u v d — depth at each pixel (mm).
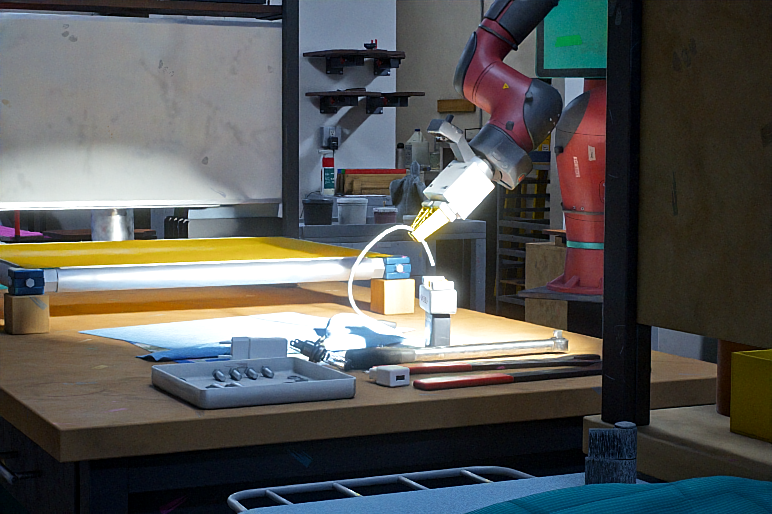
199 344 2257
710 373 2074
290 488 1402
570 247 2901
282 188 3438
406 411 1853
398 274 2721
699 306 1390
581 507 1040
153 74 3293
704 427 1485
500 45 2600
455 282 10408
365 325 2416
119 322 2596
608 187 1492
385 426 1842
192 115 3338
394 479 1447
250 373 1994
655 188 1445
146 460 1753
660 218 1439
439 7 11633
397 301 2717
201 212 3458
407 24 12122
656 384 2010
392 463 1890
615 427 1319
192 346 2248
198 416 1747
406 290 2723
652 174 1448
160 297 2985
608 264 1496
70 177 3233
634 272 1473
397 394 1898
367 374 2053
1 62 3153
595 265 2852
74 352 2244
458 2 11364
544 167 9351
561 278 2918
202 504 1853
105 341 2362
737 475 1326
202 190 3361
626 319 1473
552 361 2126
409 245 8116
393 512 1233
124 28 3258
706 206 1377
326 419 1808
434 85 11746
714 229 1367
